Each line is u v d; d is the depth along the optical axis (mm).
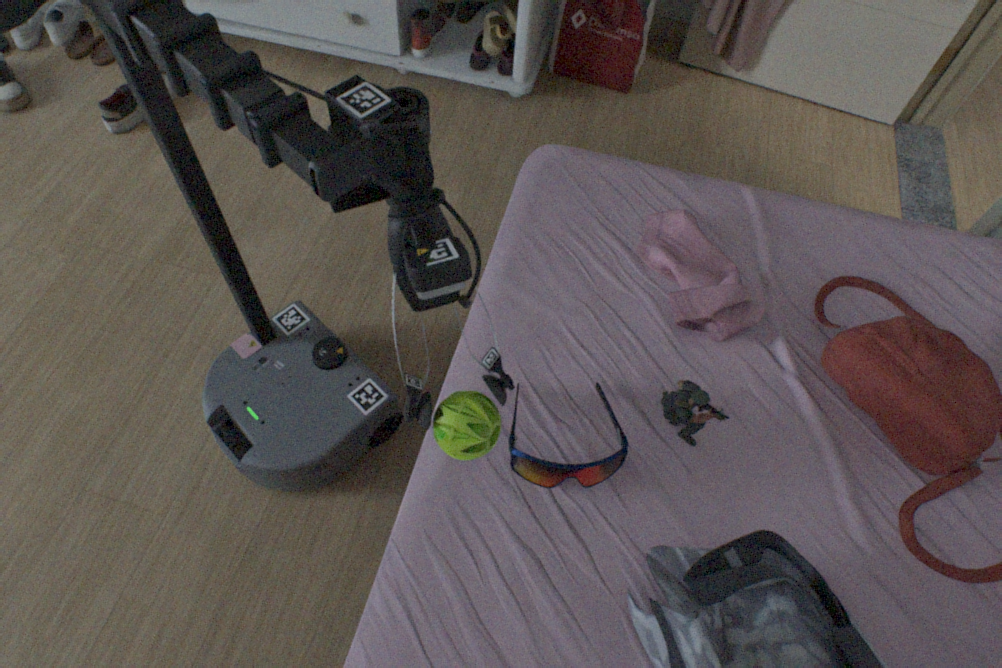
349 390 1343
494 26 1988
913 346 845
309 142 482
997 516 830
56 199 1815
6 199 1810
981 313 999
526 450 859
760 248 1055
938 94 1977
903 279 1031
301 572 1301
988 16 1770
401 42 2053
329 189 484
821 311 988
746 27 1985
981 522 825
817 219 1095
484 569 777
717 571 748
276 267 1708
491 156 1953
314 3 2003
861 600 769
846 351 870
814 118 2088
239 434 1341
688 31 2122
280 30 2122
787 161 1977
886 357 848
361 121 476
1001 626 760
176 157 953
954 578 785
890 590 777
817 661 688
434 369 1557
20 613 1248
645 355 943
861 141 2035
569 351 944
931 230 1092
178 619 1249
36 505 1359
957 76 1931
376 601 762
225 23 2150
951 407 808
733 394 914
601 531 805
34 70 2111
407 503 826
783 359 944
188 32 534
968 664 733
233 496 1380
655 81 2166
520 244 1047
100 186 1845
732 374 932
